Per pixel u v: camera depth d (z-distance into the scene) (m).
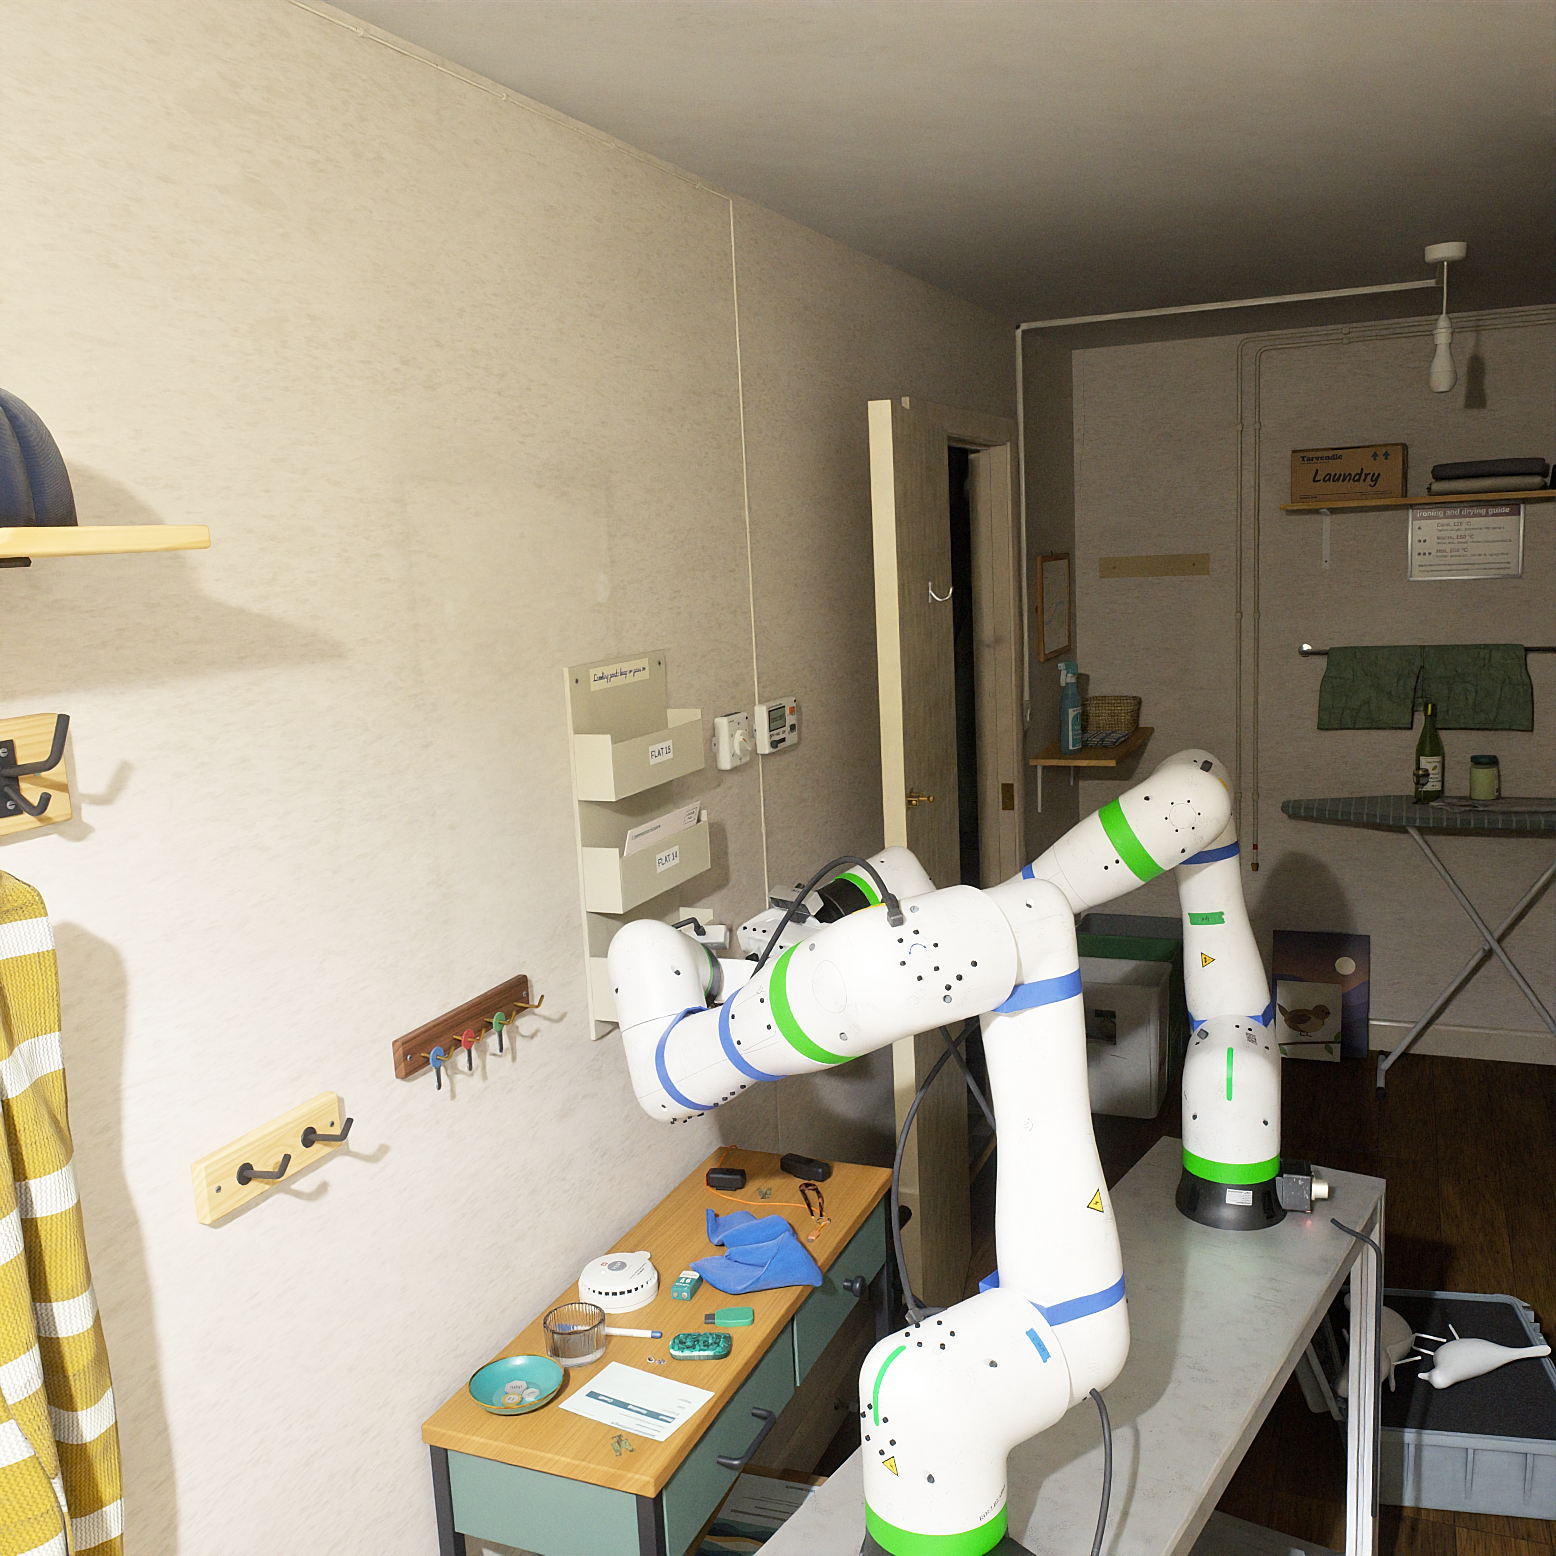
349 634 1.547
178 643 1.331
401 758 1.632
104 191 1.246
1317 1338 2.719
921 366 3.346
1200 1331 1.799
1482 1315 2.949
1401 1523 2.580
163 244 1.306
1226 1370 1.714
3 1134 1.036
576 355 1.958
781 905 2.106
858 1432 2.920
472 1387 1.688
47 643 1.203
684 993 1.666
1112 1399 1.669
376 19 1.547
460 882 1.740
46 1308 1.104
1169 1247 2.010
